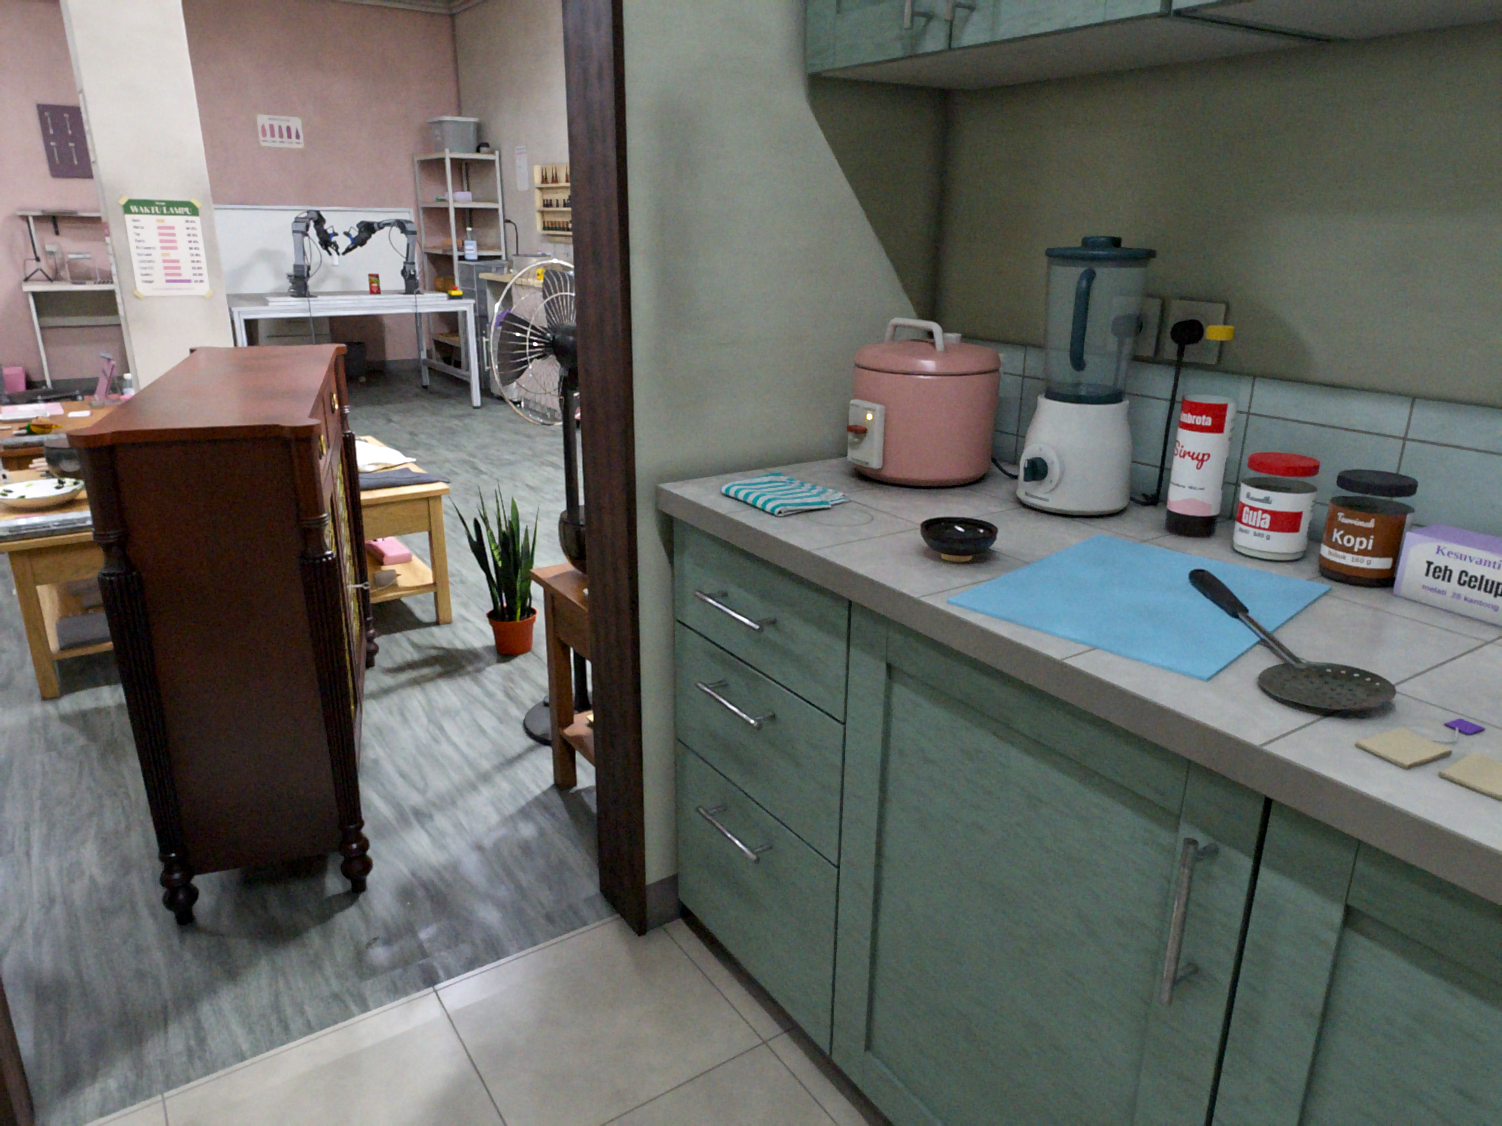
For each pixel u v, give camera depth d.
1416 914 0.779
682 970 1.801
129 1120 1.502
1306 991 0.864
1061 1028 1.122
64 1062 1.602
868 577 1.208
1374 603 1.143
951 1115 1.313
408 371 8.517
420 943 1.861
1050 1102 1.157
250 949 1.844
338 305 6.256
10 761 2.461
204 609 1.764
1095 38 1.227
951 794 1.207
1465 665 0.986
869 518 1.442
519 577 2.950
